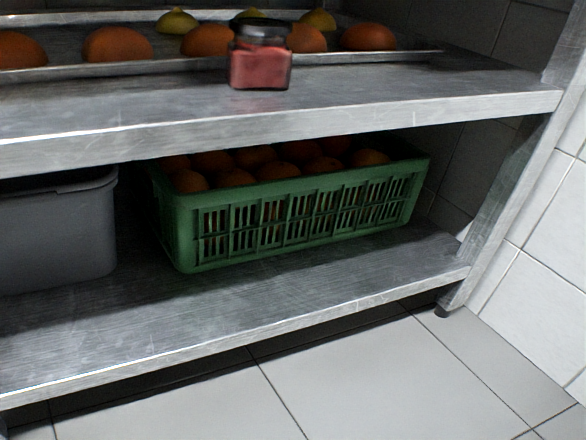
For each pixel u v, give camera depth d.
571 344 0.707
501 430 0.668
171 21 0.600
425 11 0.791
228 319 0.621
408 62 0.584
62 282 0.643
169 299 0.644
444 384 0.738
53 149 0.334
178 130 0.367
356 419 0.674
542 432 0.667
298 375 0.737
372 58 0.556
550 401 0.717
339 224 0.763
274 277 0.700
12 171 0.331
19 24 0.606
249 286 0.679
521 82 0.553
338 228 0.766
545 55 0.627
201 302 0.644
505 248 0.781
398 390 0.724
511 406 0.707
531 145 0.606
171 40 0.584
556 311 0.720
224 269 0.707
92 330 0.585
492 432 0.665
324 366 0.756
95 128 0.341
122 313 0.615
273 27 0.395
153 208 0.747
